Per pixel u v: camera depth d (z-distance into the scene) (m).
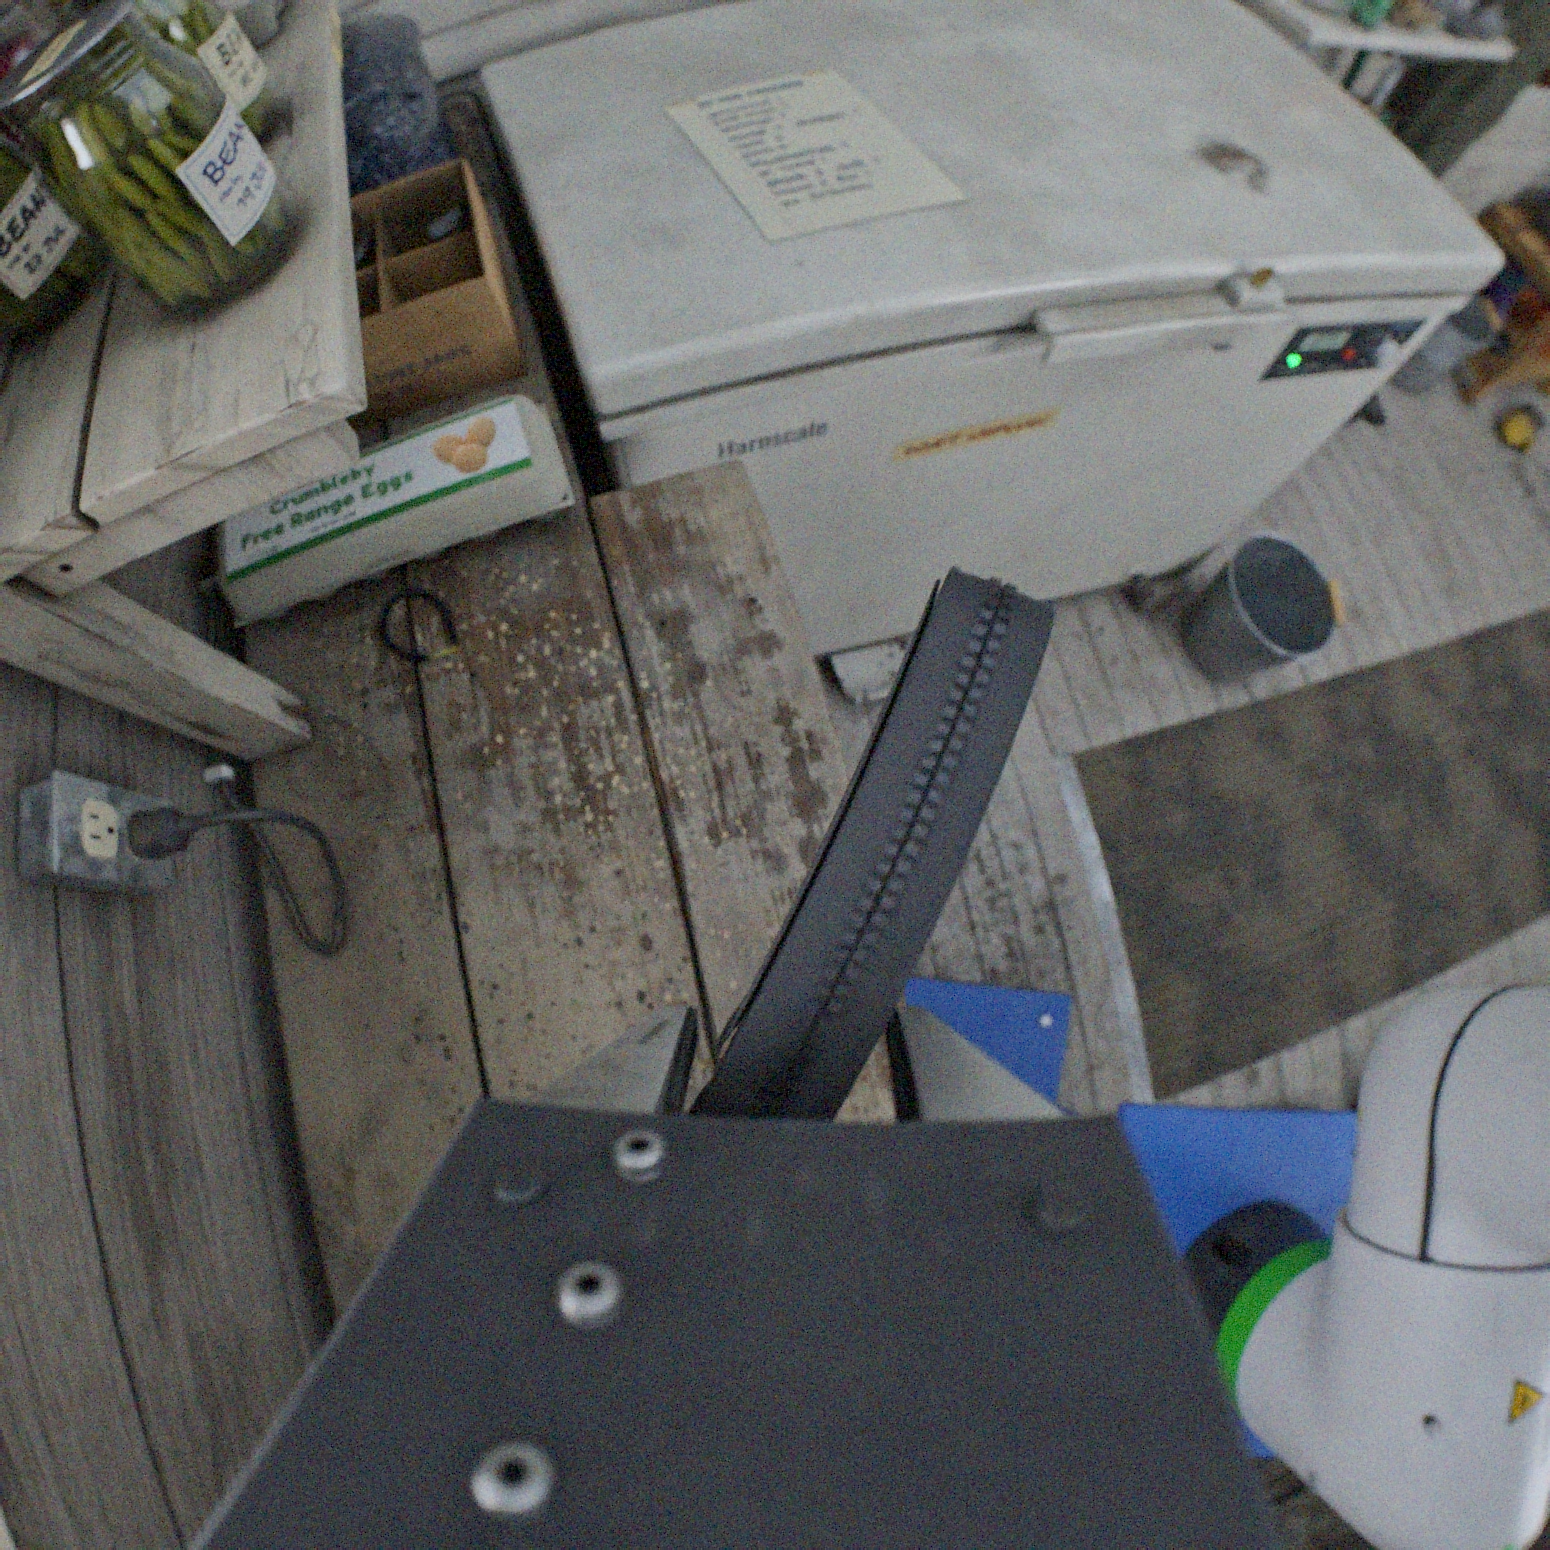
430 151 0.635
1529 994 0.166
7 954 0.360
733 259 0.537
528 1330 0.062
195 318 0.285
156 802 0.468
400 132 0.591
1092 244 0.457
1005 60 0.523
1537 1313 0.119
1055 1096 1.081
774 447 0.670
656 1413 0.052
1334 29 0.436
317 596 0.606
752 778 0.505
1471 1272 0.147
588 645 0.557
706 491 0.560
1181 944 1.077
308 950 0.562
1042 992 1.131
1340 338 0.483
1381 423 1.096
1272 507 1.164
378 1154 0.512
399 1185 0.503
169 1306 0.381
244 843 0.629
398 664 0.596
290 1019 0.553
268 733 0.560
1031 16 0.530
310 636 0.625
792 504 0.775
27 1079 0.347
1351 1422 0.168
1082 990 1.119
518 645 0.572
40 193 0.269
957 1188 0.069
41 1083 0.356
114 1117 0.400
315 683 0.613
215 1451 0.358
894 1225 0.067
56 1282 0.313
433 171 0.574
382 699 0.592
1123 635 1.223
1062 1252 0.057
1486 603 0.947
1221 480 0.793
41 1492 0.239
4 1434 0.240
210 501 0.306
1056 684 1.244
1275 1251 0.298
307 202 0.287
